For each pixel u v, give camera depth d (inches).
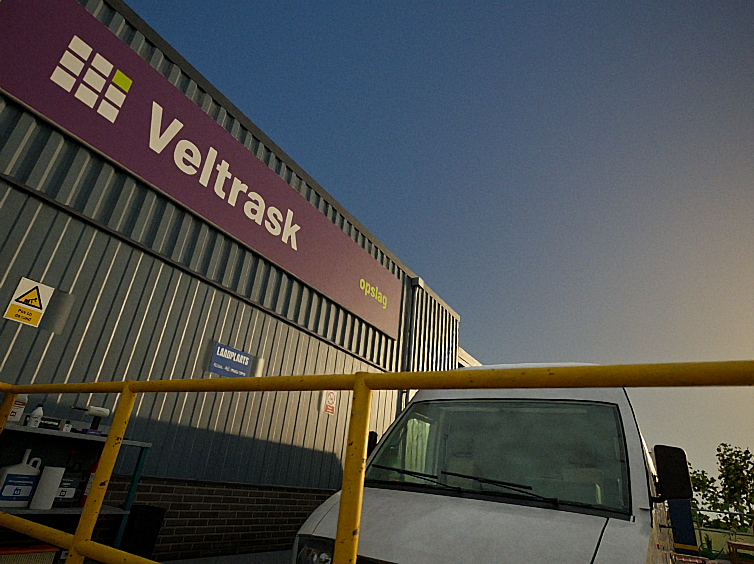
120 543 122.77
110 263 139.63
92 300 133.49
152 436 143.49
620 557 79.02
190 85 175.26
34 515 114.29
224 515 162.79
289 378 46.31
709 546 373.33
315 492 206.48
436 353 347.14
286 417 196.68
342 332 242.59
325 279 230.32
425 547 87.89
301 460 201.05
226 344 174.28
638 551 81.50
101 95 141.33
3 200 117.85
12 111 122.48
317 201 239.17
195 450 156.28
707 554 370.00
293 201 216.70
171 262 156.55
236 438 172.14
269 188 203.13
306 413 208.64
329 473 216.90
